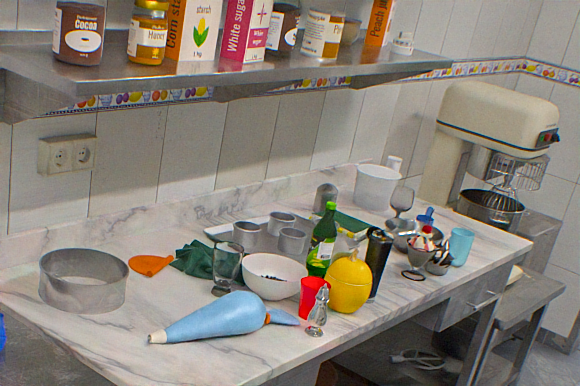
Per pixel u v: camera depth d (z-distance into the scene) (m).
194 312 1.844
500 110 2.991
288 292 2.047
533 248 3.743
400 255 2.518
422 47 3.136
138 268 2.119
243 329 1.858
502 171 3.183
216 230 2.429
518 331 3.984
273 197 2.755
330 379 2.556
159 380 1.675
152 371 1.701
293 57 2.202
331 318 2.054
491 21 3.483
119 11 1.969
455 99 3.090
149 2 1.729
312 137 2.835
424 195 3.313
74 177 2.093
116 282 1.867
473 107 3.053
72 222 2.122
